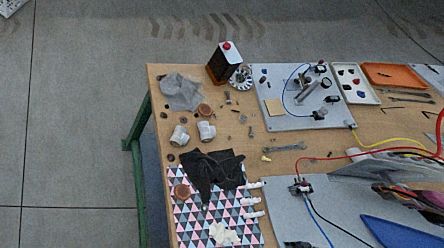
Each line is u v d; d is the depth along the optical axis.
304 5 3.156
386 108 1.575
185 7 3.129
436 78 1.673
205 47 2.861
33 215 2.079
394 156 1.413
